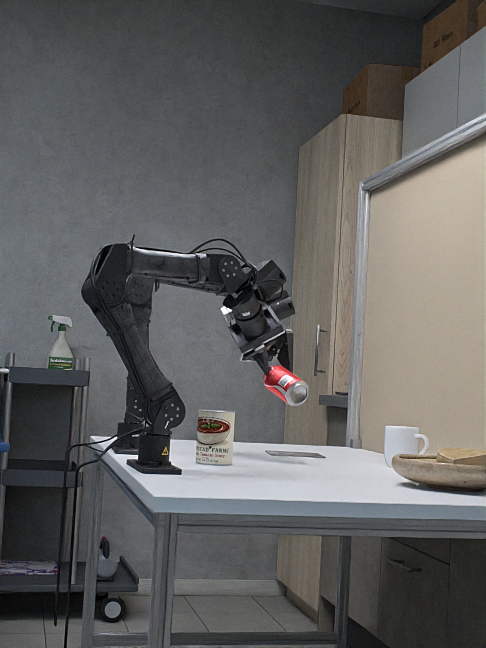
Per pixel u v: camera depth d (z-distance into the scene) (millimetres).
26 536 4070
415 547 2837
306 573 3855
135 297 2251
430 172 2516
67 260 4158
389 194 2793
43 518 4089
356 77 4148
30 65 4158
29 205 4132
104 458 2283
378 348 2794
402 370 2608
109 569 3682
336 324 3768
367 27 4516
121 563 4039
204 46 4335
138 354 1839
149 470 1776
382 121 3847
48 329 4127
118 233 4212
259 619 3855
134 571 4165
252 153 4364
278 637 2811
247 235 4343
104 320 1821
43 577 3700
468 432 2204
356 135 3820
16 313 4100
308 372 4016
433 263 2458
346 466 2200
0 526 3553
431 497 1653
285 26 4425
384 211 2823
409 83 3806
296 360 4204
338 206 3792
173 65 4300
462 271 2292
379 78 3970
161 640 1466
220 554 4253
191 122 4307
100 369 4170
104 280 1798
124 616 3779
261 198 4365
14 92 4138
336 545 3522
